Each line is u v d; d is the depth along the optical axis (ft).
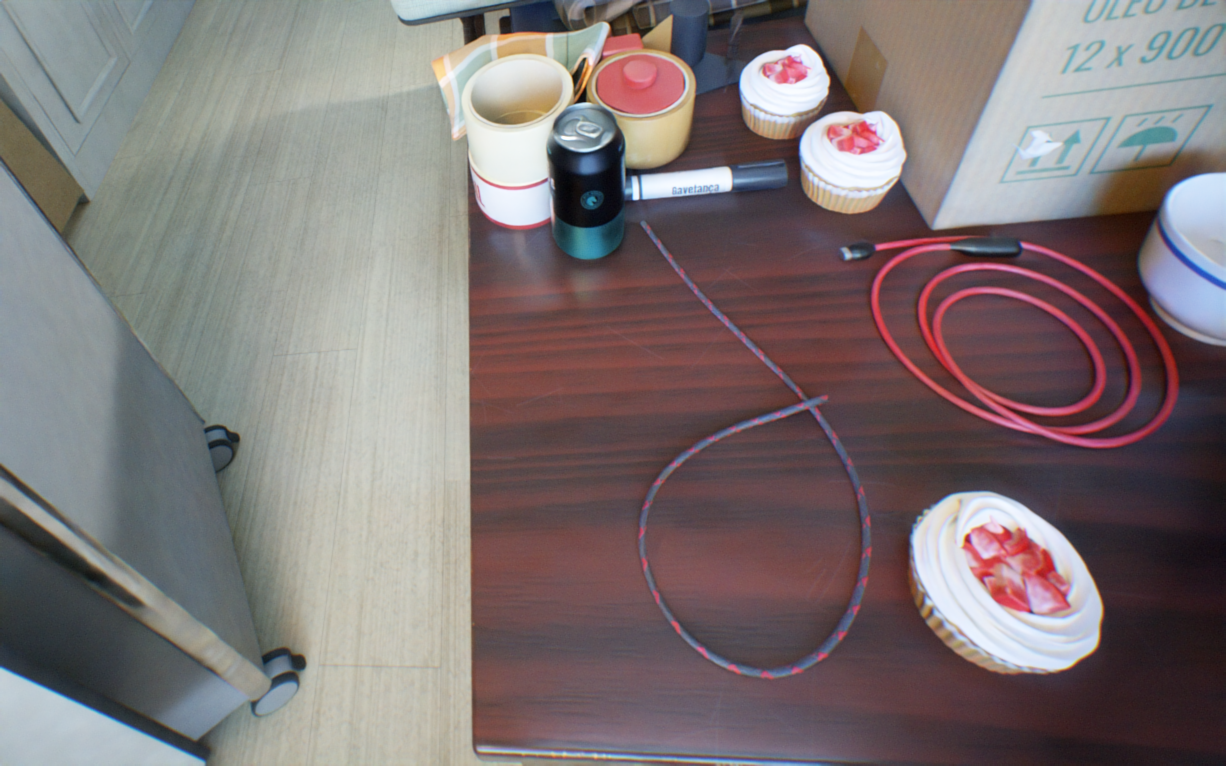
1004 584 0.928
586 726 1.060
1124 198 1.388
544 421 1.414
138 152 6.483
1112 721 0.928
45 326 2.291
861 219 1.558
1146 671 0.952
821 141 1.550
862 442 1.240
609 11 2.750
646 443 1.333
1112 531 1.066
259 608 3.384
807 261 1.519
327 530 3.568
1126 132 1.285
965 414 1.230
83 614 2.029
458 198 5.011
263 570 3.507
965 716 0.965
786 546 1.158
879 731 0.976
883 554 1.118
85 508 1.971
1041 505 1.111
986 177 1.384
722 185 1.672
